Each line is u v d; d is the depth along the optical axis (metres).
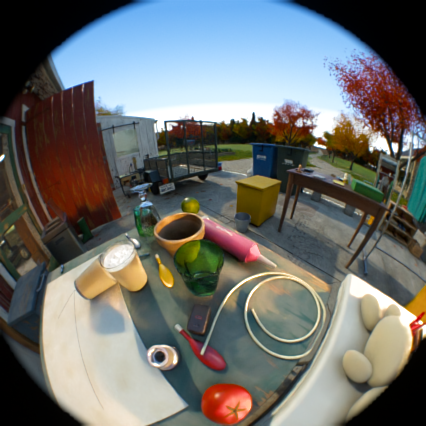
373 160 43.274
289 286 0.244
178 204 2.327
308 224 1.639
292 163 2.184
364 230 1.391
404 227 0.839
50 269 0.814
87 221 1.620
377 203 0.542
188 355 0.149
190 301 0.235
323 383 0.062
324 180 0.902
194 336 0.177
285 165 2.322
